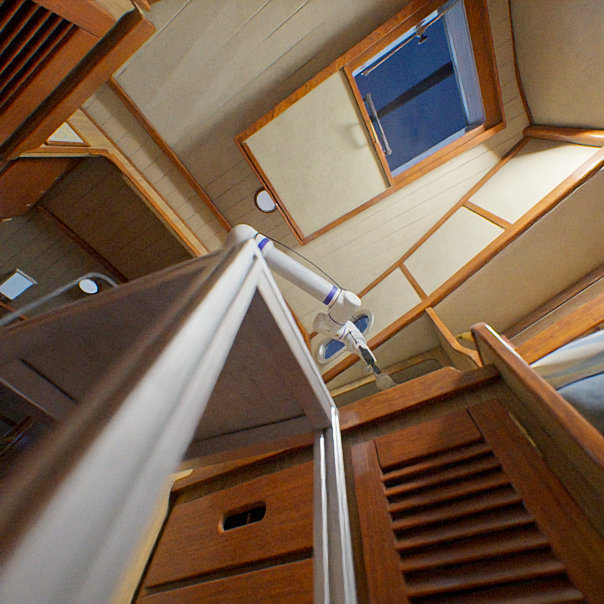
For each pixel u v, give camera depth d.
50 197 1.325
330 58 1.071
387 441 0.531
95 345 0.386
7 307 1.657
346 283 1.589
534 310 1.167
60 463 0.089
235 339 0.386
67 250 1.487
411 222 1.404
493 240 1.049
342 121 1.125
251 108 1.156
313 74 1.099
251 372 0.422
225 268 0.236
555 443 0.408
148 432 0.117
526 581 0.697
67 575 0.078
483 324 0.516
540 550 0.714
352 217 1.416
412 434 0.516
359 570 0.413
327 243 1.486
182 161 1.263
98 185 1.304
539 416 0.418
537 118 1.127
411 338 1.241
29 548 0.068
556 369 0.442
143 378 0.119
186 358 0.145
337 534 0.316
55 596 0.075
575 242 1.005
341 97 1.081
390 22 0.960
